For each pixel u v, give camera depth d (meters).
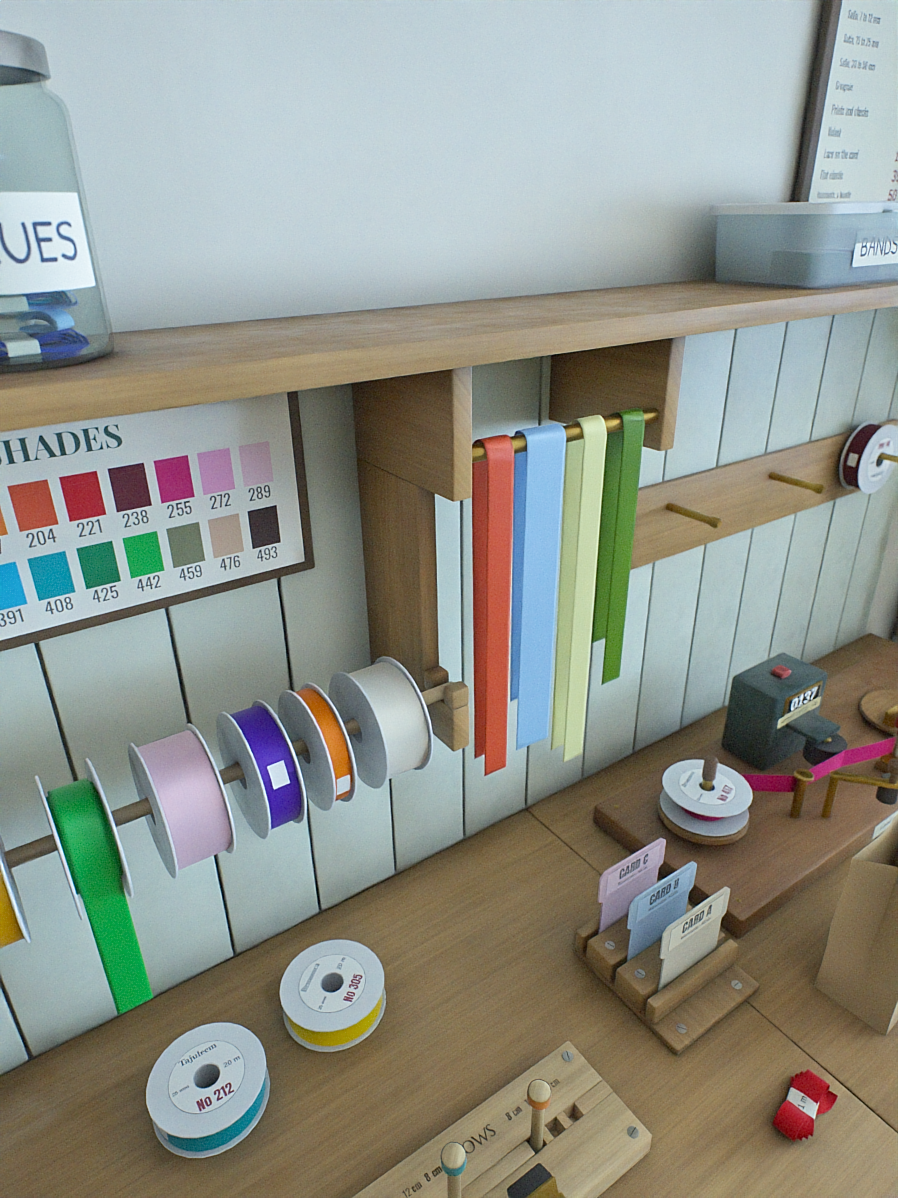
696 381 0.906
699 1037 0.734
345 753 0.587
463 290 0.703
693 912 0.726
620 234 0.781
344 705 0.648
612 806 0.974
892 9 0.861
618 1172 0.623
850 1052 0.719
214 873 0.766
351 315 0.616
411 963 0.811
